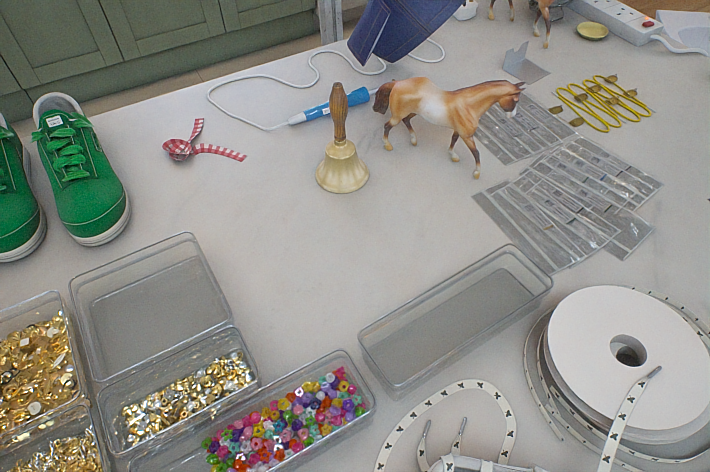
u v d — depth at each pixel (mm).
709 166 761
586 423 511
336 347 581
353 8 2566
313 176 765
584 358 503
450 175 760
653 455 498
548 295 620
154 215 721
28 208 679
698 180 742
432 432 517
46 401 535
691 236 675
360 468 496
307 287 635
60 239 695
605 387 484
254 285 639
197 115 870
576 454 500
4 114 2067
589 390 482
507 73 931
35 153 814
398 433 516
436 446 508
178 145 809
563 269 644
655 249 662
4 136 706
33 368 558
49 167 700
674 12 1785
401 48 926
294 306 618
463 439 512
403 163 780
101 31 1996
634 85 899
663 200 718
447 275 642
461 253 665
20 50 1902
